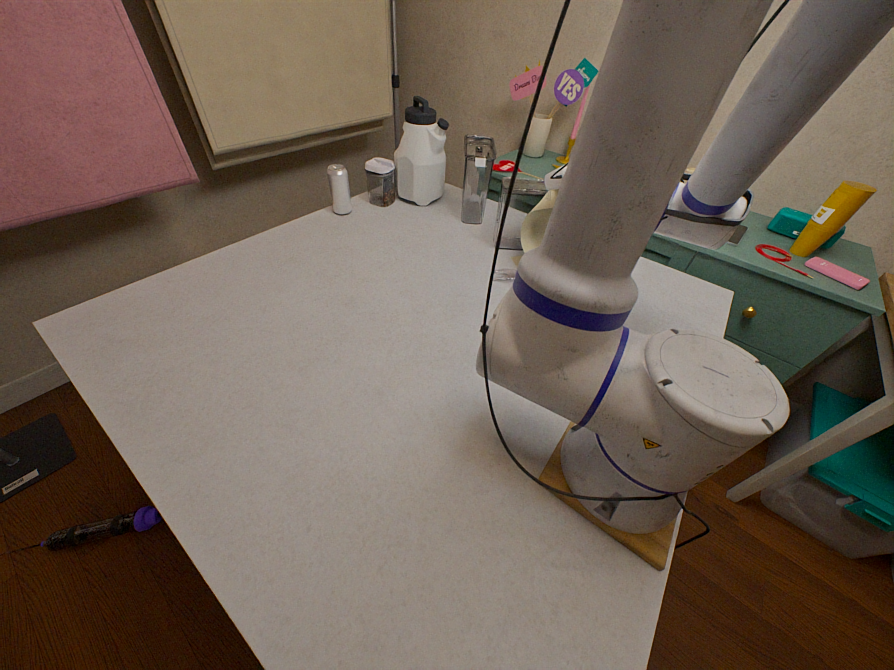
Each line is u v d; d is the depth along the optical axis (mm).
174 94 1334
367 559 503
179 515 527
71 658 917
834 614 1099
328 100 1471
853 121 1063
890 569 1202
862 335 1304
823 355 1342
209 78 1132
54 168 966
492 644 447
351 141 2029
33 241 1234
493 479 599
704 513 1294
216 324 815
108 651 931
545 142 1545
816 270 1020
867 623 1088
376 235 1152
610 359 432
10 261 1214
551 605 479
